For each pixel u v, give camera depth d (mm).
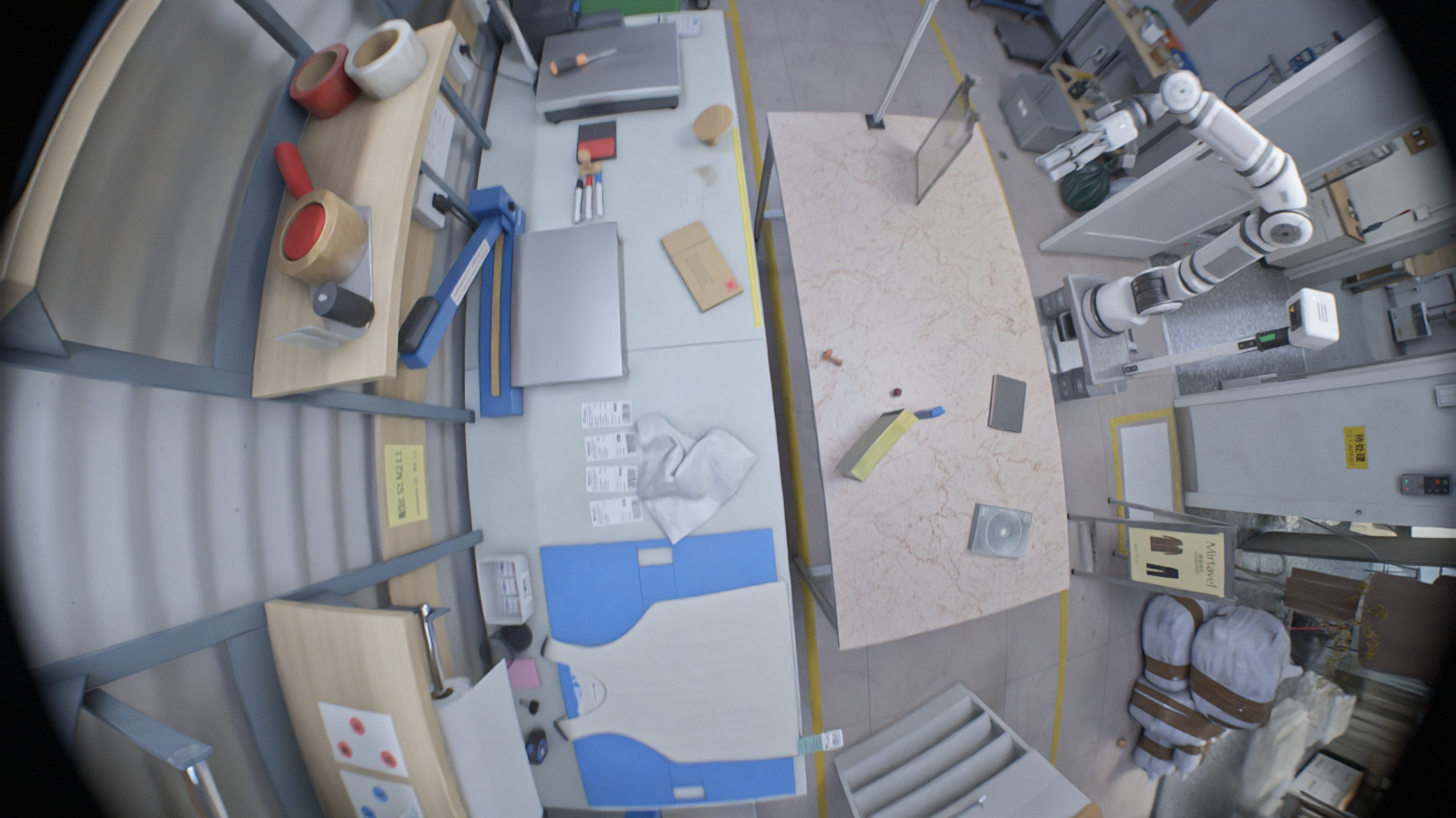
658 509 820
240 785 222
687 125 931
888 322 1001
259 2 231
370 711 295
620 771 748
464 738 444
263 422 397
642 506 829
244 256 304
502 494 815
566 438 836
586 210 876
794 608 1636
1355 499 814
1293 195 331
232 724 247
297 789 250
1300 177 873
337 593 408
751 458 836
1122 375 936
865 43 1990
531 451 829
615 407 847
